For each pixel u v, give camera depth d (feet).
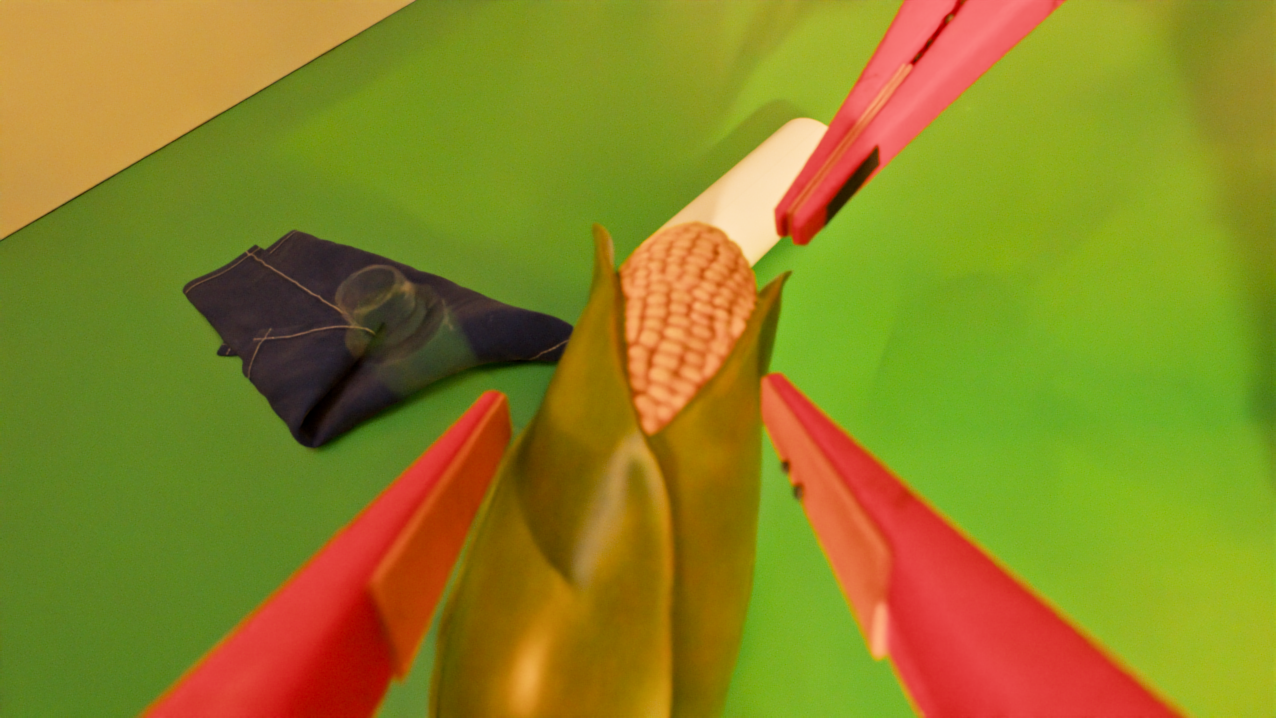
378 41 2.019
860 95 0.476
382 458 0.927
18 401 1.133
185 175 1.611
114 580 0.861
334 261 1.218
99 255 1.418
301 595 0.177
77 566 0.885
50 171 1.557
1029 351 0.879
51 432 1.068
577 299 1.088
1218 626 0.633
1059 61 1.346
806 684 0.653
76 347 1.211
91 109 1.575
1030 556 0.703
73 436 1.054
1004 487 0.758
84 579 0.869
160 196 1.557
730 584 0.315
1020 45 1.413
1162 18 1.395
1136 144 1.132
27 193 1.537
